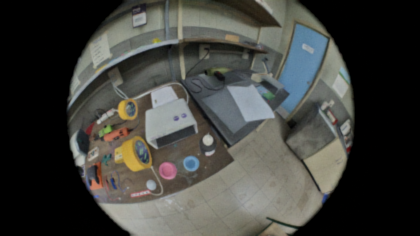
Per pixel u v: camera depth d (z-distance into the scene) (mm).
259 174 807
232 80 613
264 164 891
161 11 174
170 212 448
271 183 696
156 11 158
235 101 444
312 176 510
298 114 1079
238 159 959
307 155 663
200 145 223
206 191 690
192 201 594
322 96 537
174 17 248
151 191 149
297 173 689
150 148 246
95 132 203
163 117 243
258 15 302
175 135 289
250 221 377
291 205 353
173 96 420
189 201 590
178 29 309
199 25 361
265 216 380
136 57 307
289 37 598
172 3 157
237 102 438
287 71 1041
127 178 148
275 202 490
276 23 301
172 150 255
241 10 304
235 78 646
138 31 198
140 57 325
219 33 465
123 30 127
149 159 206
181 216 438
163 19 226
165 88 466
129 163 129
